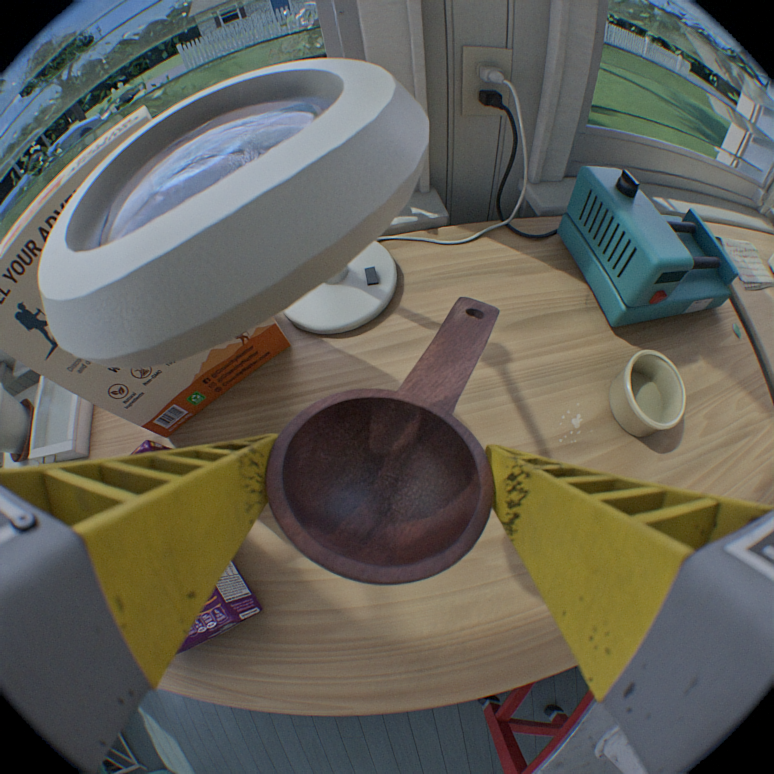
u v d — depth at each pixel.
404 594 0.286
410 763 0.625
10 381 0.575
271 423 0.365
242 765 0.606
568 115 0.339
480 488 0.085
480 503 0.082
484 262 0.419
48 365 0.186
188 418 0.373
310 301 0.396
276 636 0.275
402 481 0.107
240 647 0.270
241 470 0.066
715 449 0.287
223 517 0.056
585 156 0.436
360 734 0.701
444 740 0.665
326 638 0.273
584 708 0.325
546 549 0.054
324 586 0.295
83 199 0.070
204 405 0.376
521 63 0.278
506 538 0.296
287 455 0.088
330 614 0.283
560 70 0.263
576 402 0.338
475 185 0.490
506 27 0.226
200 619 0.224
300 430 0.094
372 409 0.108
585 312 0.378
